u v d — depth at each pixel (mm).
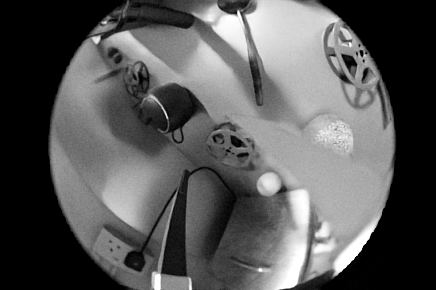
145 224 179
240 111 173
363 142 87
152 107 141
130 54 148
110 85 197
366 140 81
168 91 144
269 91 134
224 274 139
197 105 196
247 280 103
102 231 83
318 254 947
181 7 68
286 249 126
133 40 118
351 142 72
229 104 172
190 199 294
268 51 97
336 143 82
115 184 166
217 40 106
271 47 91
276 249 140
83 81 109
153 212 208
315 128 103
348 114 88
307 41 64
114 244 87
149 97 136
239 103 164
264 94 140
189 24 88
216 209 339
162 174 266
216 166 307
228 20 80
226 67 132
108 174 160
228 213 364
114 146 191
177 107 155
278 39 80
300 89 112
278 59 99
